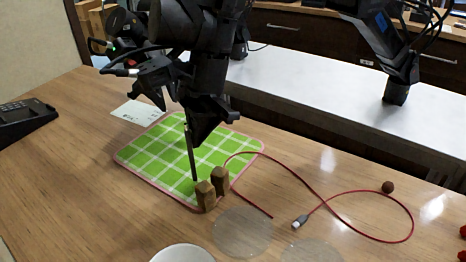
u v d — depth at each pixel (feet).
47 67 3.221
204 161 1.858
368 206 1.476
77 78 3.203
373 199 1.511
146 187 1.719
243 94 2.638
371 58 4.362
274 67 2.835
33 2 2.808
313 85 2.481
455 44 3.441
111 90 2.846
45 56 3.153
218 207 1.563
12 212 1.587
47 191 1.728
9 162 1.999
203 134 1.439
